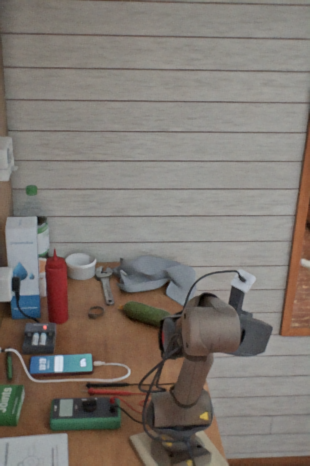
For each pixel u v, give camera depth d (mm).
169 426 1169
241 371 2196
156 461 1203
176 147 1834
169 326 1093
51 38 1680
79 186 1862
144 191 1885
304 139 1854
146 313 1637
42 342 1525
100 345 1566
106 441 1266
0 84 1653
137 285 1801
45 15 1654
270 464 2385
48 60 1703
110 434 1285
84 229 1922
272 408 2277
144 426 1031
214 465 1202
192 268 1832
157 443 1225
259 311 2097
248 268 2024
